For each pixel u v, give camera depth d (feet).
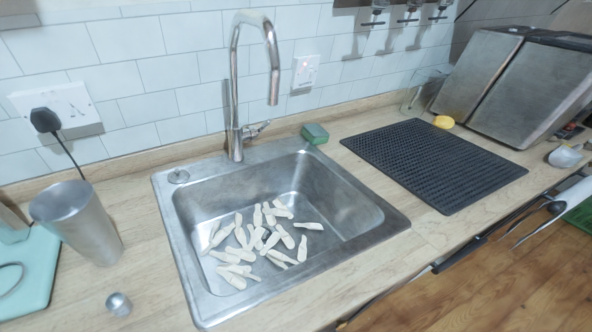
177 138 2.239
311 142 2.516
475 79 2.483
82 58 1.539
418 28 2.573
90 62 1.571
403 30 2.504
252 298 1.356
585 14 4.031
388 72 2.843
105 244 1.391
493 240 5.139
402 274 1.449
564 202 2.146
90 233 1.257
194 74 1.912
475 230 1.675
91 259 1.428
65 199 1.336
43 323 1.286
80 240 1.248
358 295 1.363
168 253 1.598
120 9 1.455
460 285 4.427
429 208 1.841
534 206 5.845
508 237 5.184
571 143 2.495
